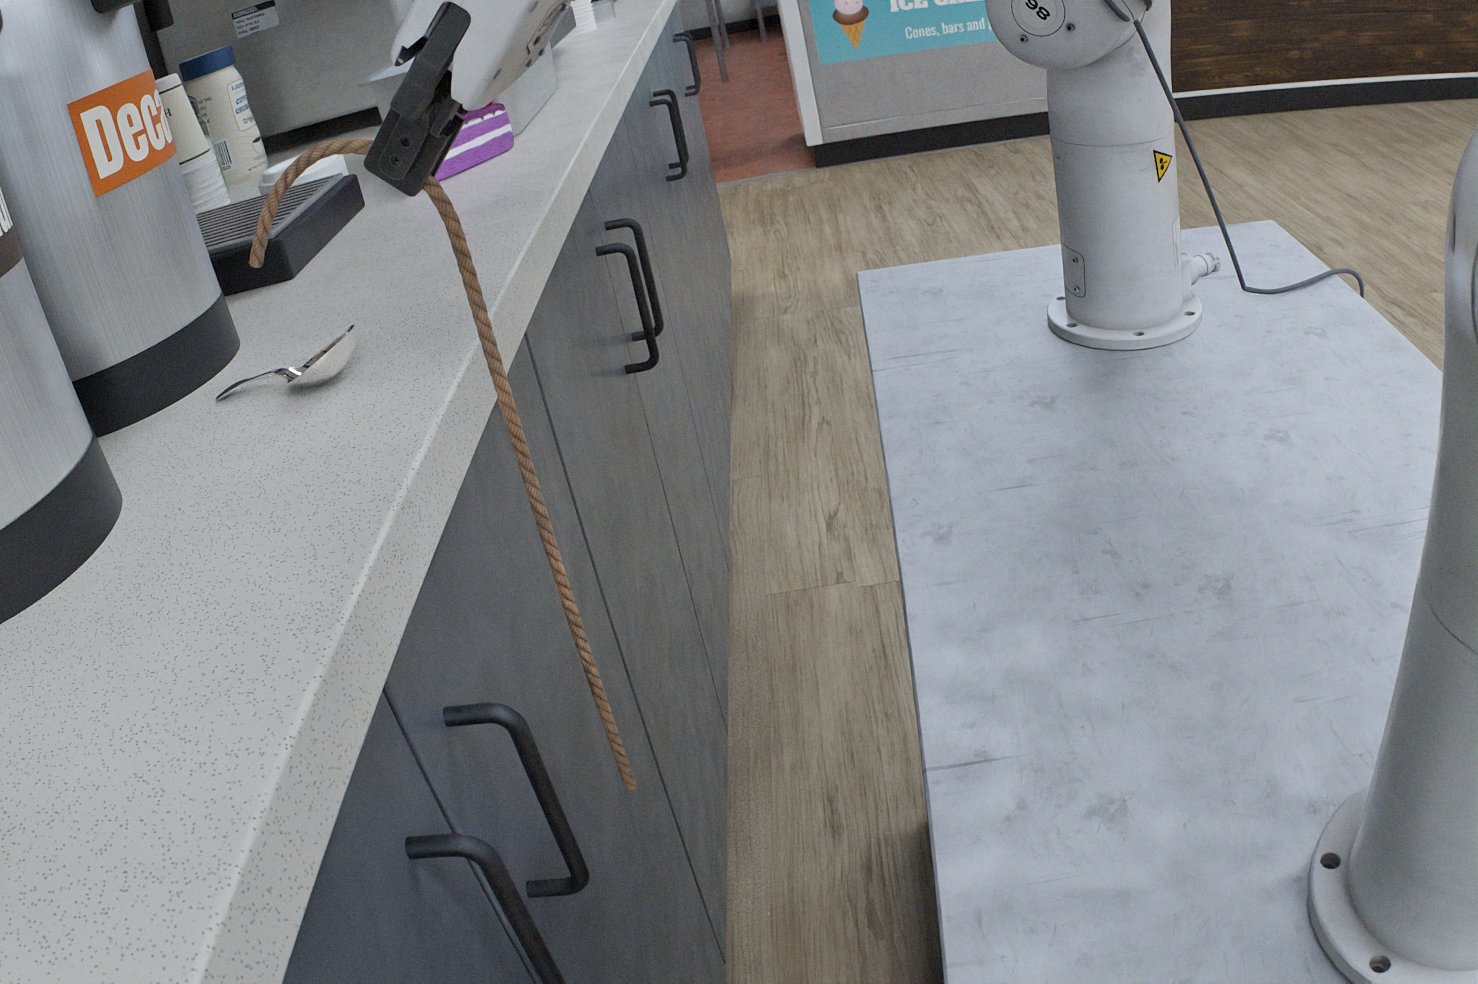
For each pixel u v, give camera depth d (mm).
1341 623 505
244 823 307
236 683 373
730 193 4082
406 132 501
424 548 493
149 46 1482
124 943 266
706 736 1276
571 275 962
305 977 329
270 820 315
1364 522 569
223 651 393
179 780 329
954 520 661
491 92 464
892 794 1444
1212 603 544
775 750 1564
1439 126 3558
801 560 1965
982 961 393
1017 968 386
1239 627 523
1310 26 3774
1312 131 3677
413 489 491
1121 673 516
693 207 2215
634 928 779
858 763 1508
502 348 671
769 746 1573
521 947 541
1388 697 453
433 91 461
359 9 1362
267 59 1391
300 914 318
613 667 875
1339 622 506
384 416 556
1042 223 3227
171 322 638
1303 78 3879
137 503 526
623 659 921
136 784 330
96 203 582
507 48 440
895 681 1642
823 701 1635
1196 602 548
